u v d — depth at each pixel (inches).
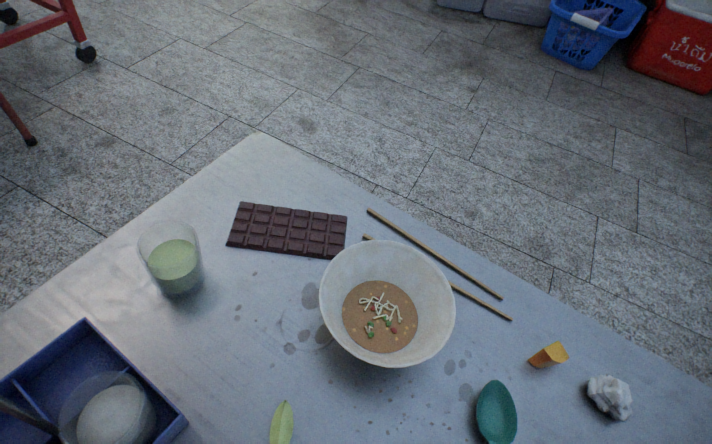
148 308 19.18
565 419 18.20
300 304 20.20
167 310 19.22
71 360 17.22
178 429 15.76
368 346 18.54
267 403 17.19
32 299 18.81
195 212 22.99
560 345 19.58
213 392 17.22
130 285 19.79
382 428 17.10
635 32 91.29
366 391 17.96
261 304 19.96
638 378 19.83
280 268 21.36
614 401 17.97
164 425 16.11
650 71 81.83
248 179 25.02
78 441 13.93
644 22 90.28
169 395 16.95
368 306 19.80
